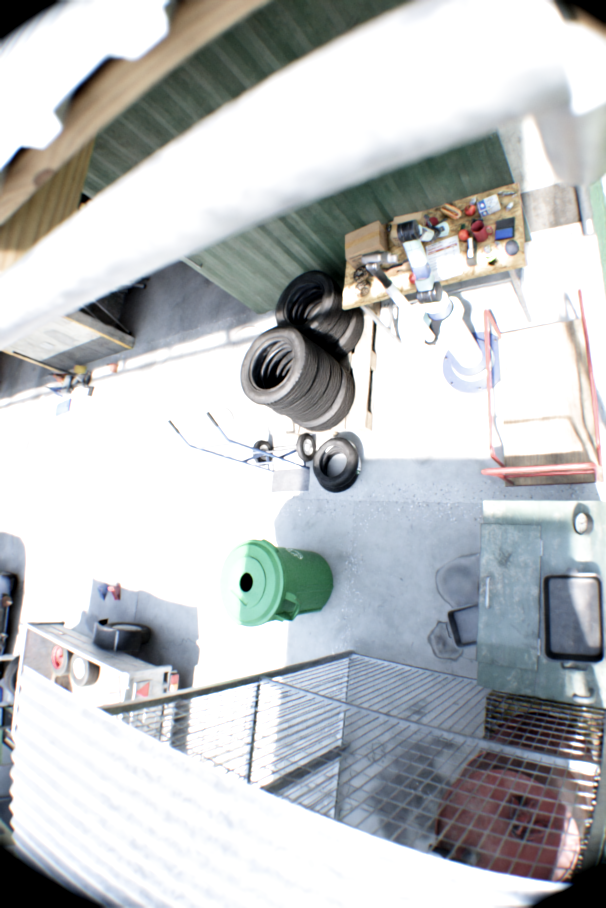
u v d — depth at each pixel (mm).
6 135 528
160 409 5328
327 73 310
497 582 2043
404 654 2986
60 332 5744
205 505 4463
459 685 2540
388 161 351
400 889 757
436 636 2898
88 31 426
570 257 2996
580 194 2667
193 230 451
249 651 3716
